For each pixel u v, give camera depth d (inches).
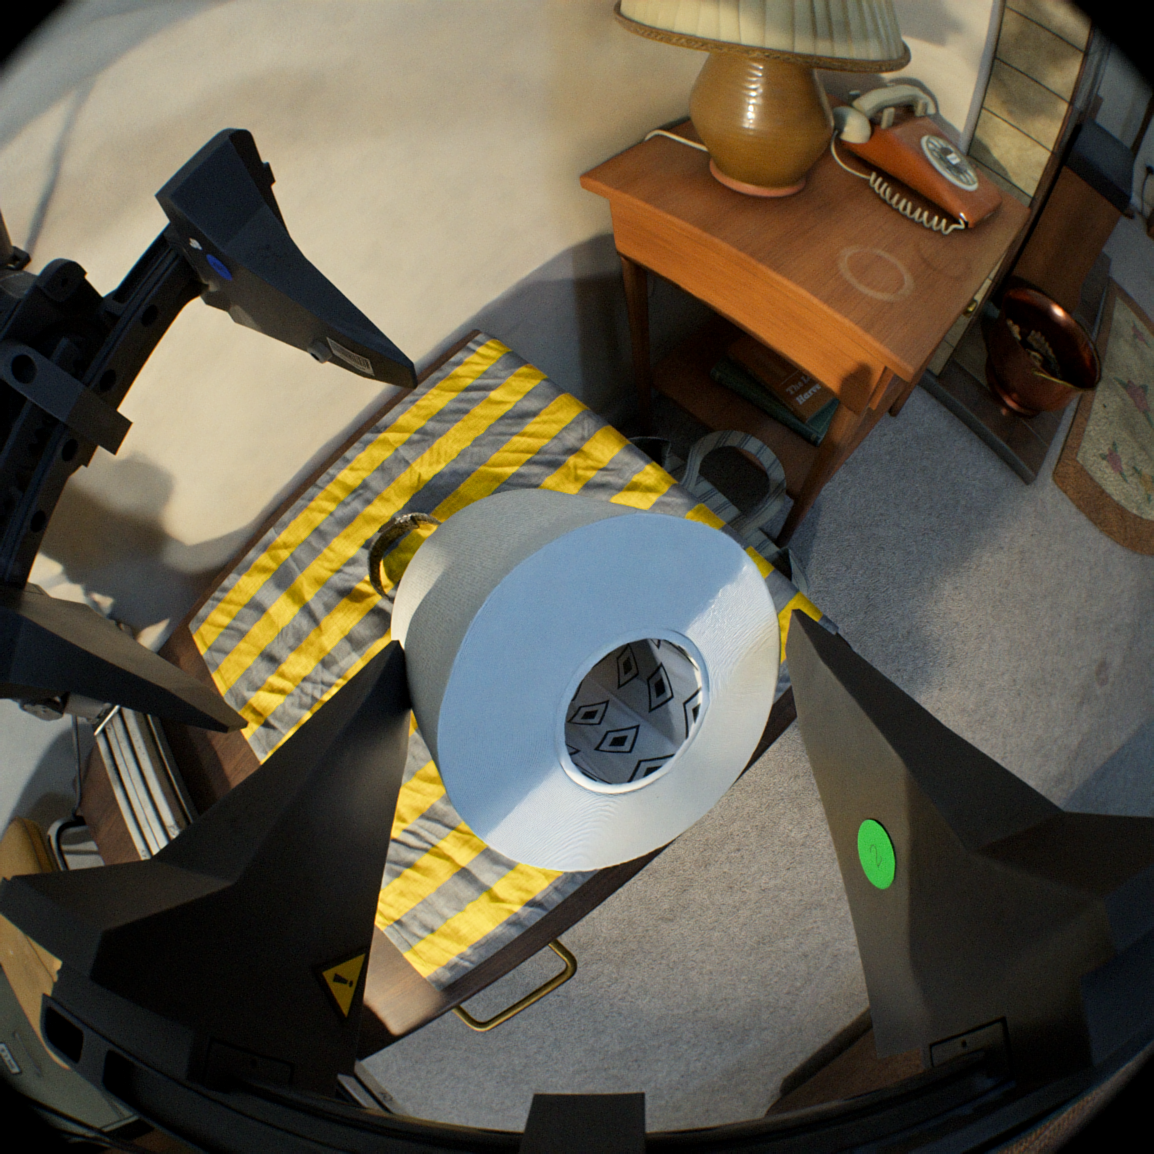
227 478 20.52
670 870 33.19
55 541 14.80
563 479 17.91
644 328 30.28
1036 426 35.60
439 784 15.66
